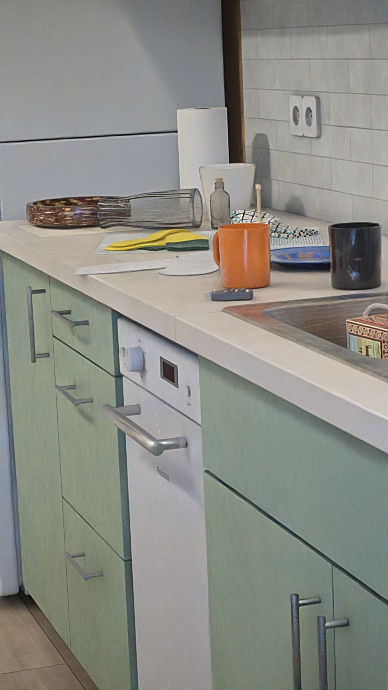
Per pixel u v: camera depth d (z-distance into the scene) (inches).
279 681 84.28
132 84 145.70
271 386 76.81
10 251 131.16
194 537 97.39
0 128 142.67
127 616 113.05
